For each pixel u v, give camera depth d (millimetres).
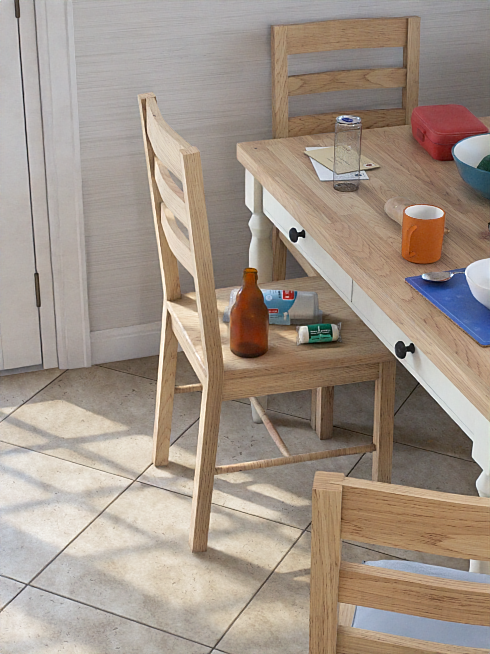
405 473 3294
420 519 1544
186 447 3396
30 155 3468
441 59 3730
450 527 1537
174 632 2758
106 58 3419
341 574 1628
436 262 2580
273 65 3474
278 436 3047
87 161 3525
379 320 2597
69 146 3468
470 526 1531
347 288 2736
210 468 2905
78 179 3512
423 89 3753
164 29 3434
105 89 3454
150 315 3789
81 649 2709
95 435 3445
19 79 3374
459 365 2209
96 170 3544
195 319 3027
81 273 3635
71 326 3701
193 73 3512
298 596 2865
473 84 3798
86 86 3434
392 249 2634
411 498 1534
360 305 2680
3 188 3487
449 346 2269
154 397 3621
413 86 3584
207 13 3453
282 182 2961
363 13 3593
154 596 2862
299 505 3169
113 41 3405
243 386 2845
